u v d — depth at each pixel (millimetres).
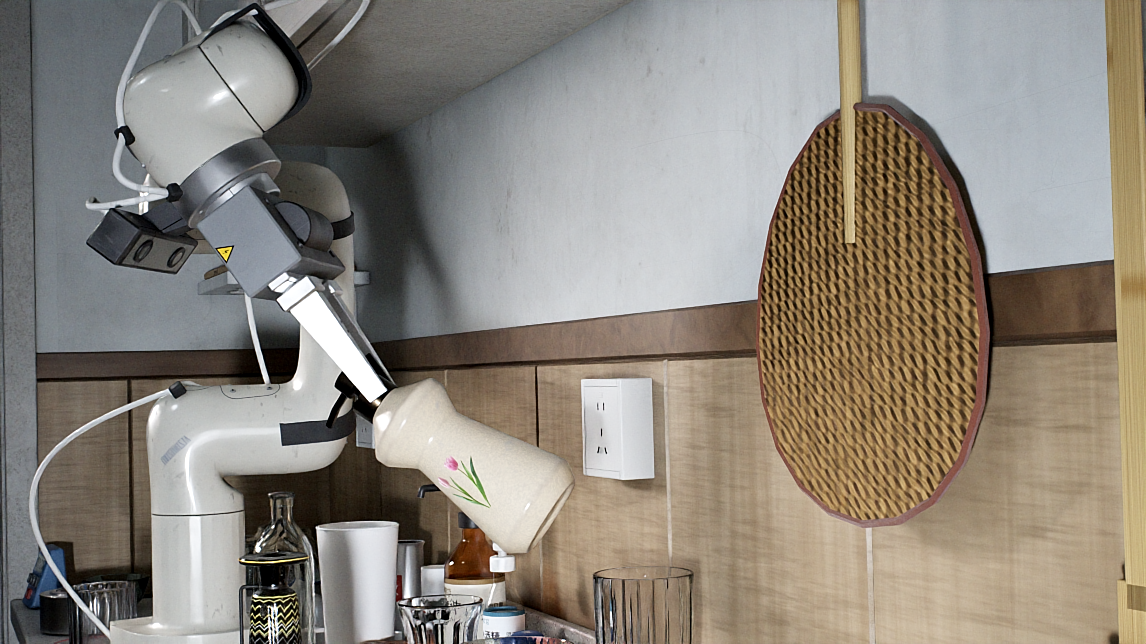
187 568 1325
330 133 2027
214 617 1330
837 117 986
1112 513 815
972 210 927
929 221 896
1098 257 828
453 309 1841
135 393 2299
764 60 1154
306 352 1348
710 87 1233
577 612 1490
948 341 881
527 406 1607
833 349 991
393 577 1631
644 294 1351
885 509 942
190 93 1046
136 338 2306
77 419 2266
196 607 1325
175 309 2330
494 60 1588
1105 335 821
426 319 1941
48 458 1402
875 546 1020
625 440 1319
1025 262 883
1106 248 822
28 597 2121
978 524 919
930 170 895
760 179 1161
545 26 1440
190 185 1045
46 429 2249
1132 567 749
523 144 1619
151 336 2315
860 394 964
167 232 1070
